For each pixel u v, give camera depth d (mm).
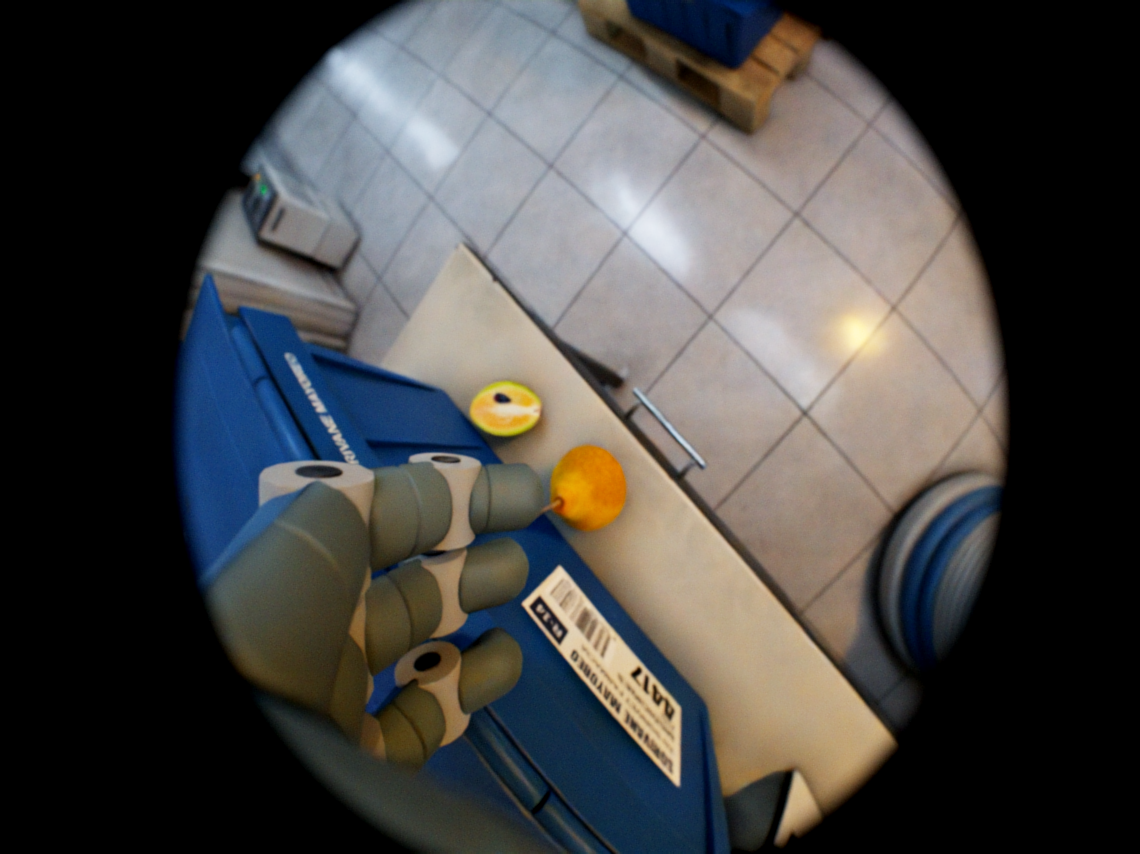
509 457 419
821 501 1111
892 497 1048
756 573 346
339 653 50
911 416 1030
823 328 1106
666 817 192
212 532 202
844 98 1060
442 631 129
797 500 1133
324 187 1750
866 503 1071
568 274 1351
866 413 1071
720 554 353
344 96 1731
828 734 320
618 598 383
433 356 449
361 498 84
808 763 325
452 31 1518
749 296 1171
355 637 94
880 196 1042
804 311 1122
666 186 1244
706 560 357
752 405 1171
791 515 1138
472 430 415
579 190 1336
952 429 991
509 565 144
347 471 90
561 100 1356
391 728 103
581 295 1337
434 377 448
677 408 1240
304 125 1835
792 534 1137
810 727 326
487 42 1459
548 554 338
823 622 1106
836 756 317
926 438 1016
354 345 1665
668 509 367
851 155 1064
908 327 1029
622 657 292
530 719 174
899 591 937
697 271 1218
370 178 1647
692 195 1219
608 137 1303
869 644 1061
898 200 1025
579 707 217
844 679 320
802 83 1100
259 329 222
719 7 814
